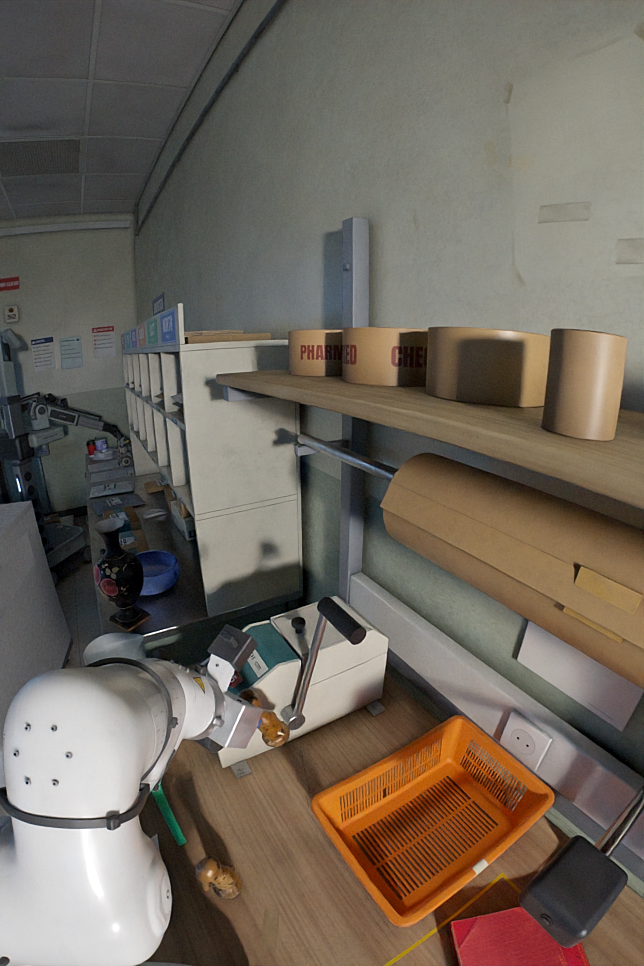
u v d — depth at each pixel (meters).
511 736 0.604
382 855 0.518
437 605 0.810
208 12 0.966
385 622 0.898
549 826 0.527
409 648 0.836
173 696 0.290
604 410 0.234
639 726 0.452
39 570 1.754
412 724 0.770
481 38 0.407
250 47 0.948
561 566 0.339
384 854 0.523
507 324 0.551
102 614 1.162
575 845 0.282
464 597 0.740
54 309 3.213
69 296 3.243
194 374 0.944
